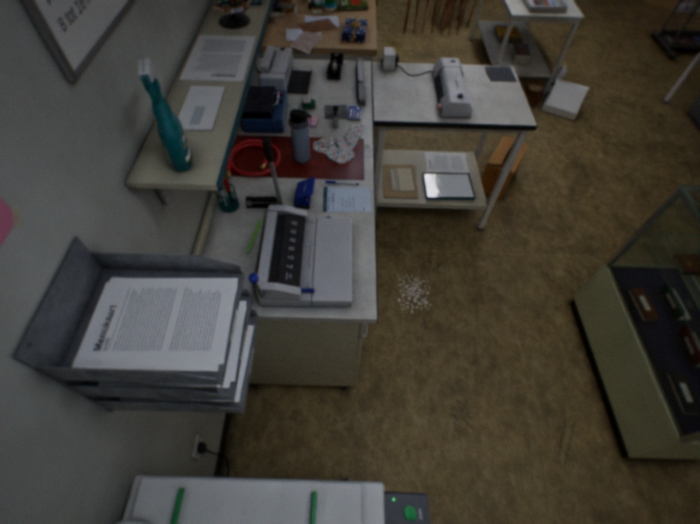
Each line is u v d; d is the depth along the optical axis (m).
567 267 2.641
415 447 1.994
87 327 0.863
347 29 2.489
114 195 0.993
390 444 2.000
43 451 0.780
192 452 1.562
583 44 4.349
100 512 0.973
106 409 0.986
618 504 1.869
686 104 3.735
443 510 1.843
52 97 0.777
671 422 1.683
